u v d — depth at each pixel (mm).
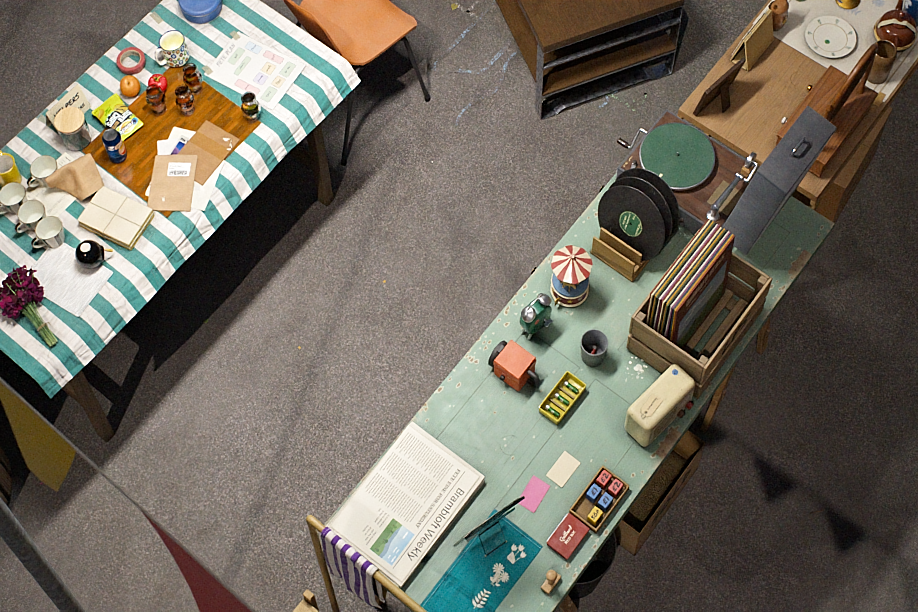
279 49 4988
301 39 5008
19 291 4441
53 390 4429
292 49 4987
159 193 4696
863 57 4376
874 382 5138
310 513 4938
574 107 5763
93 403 4858
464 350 5235
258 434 5088
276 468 5022
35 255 4596
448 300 5339
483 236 5473
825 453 5008
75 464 5045
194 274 5416
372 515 4094
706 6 6005
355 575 3860
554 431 4238
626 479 4159
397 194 5575
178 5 5095
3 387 1624
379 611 4764
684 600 4761
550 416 4230
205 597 1631
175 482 5004
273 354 5243
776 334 5241
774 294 4450
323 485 4988
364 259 5434
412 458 4178
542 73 5483
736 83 4878
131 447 5073
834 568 4804
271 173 5635
